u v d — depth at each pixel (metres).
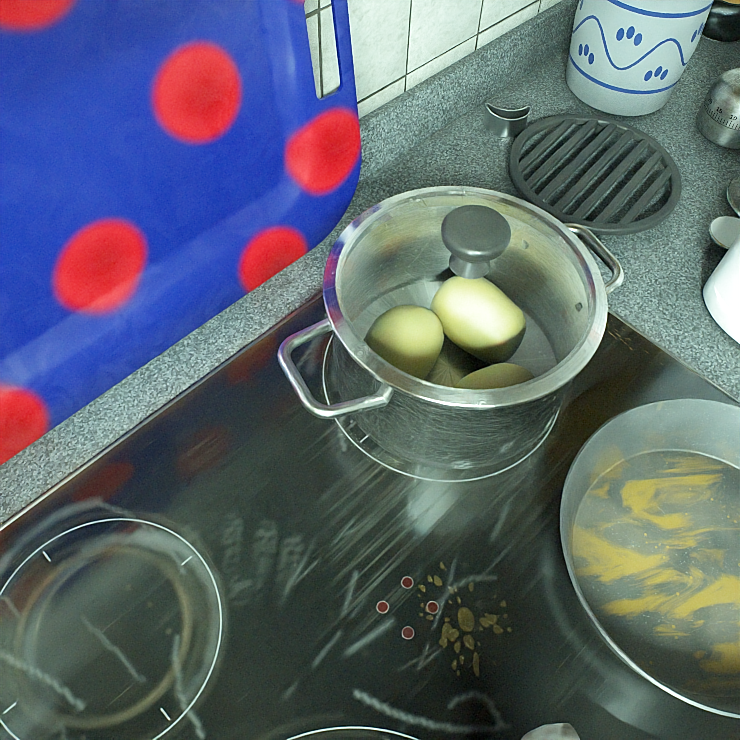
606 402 0.528
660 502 0.479
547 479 0.492
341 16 0.496
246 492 0.481
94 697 0.407
